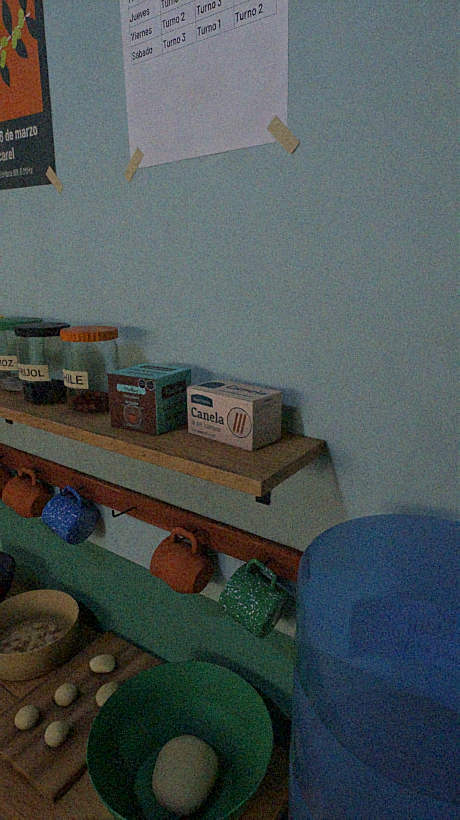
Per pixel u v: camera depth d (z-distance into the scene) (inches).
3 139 37.17
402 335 23.44
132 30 28.30
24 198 37.38
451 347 22.30
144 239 31.40
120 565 40.84
